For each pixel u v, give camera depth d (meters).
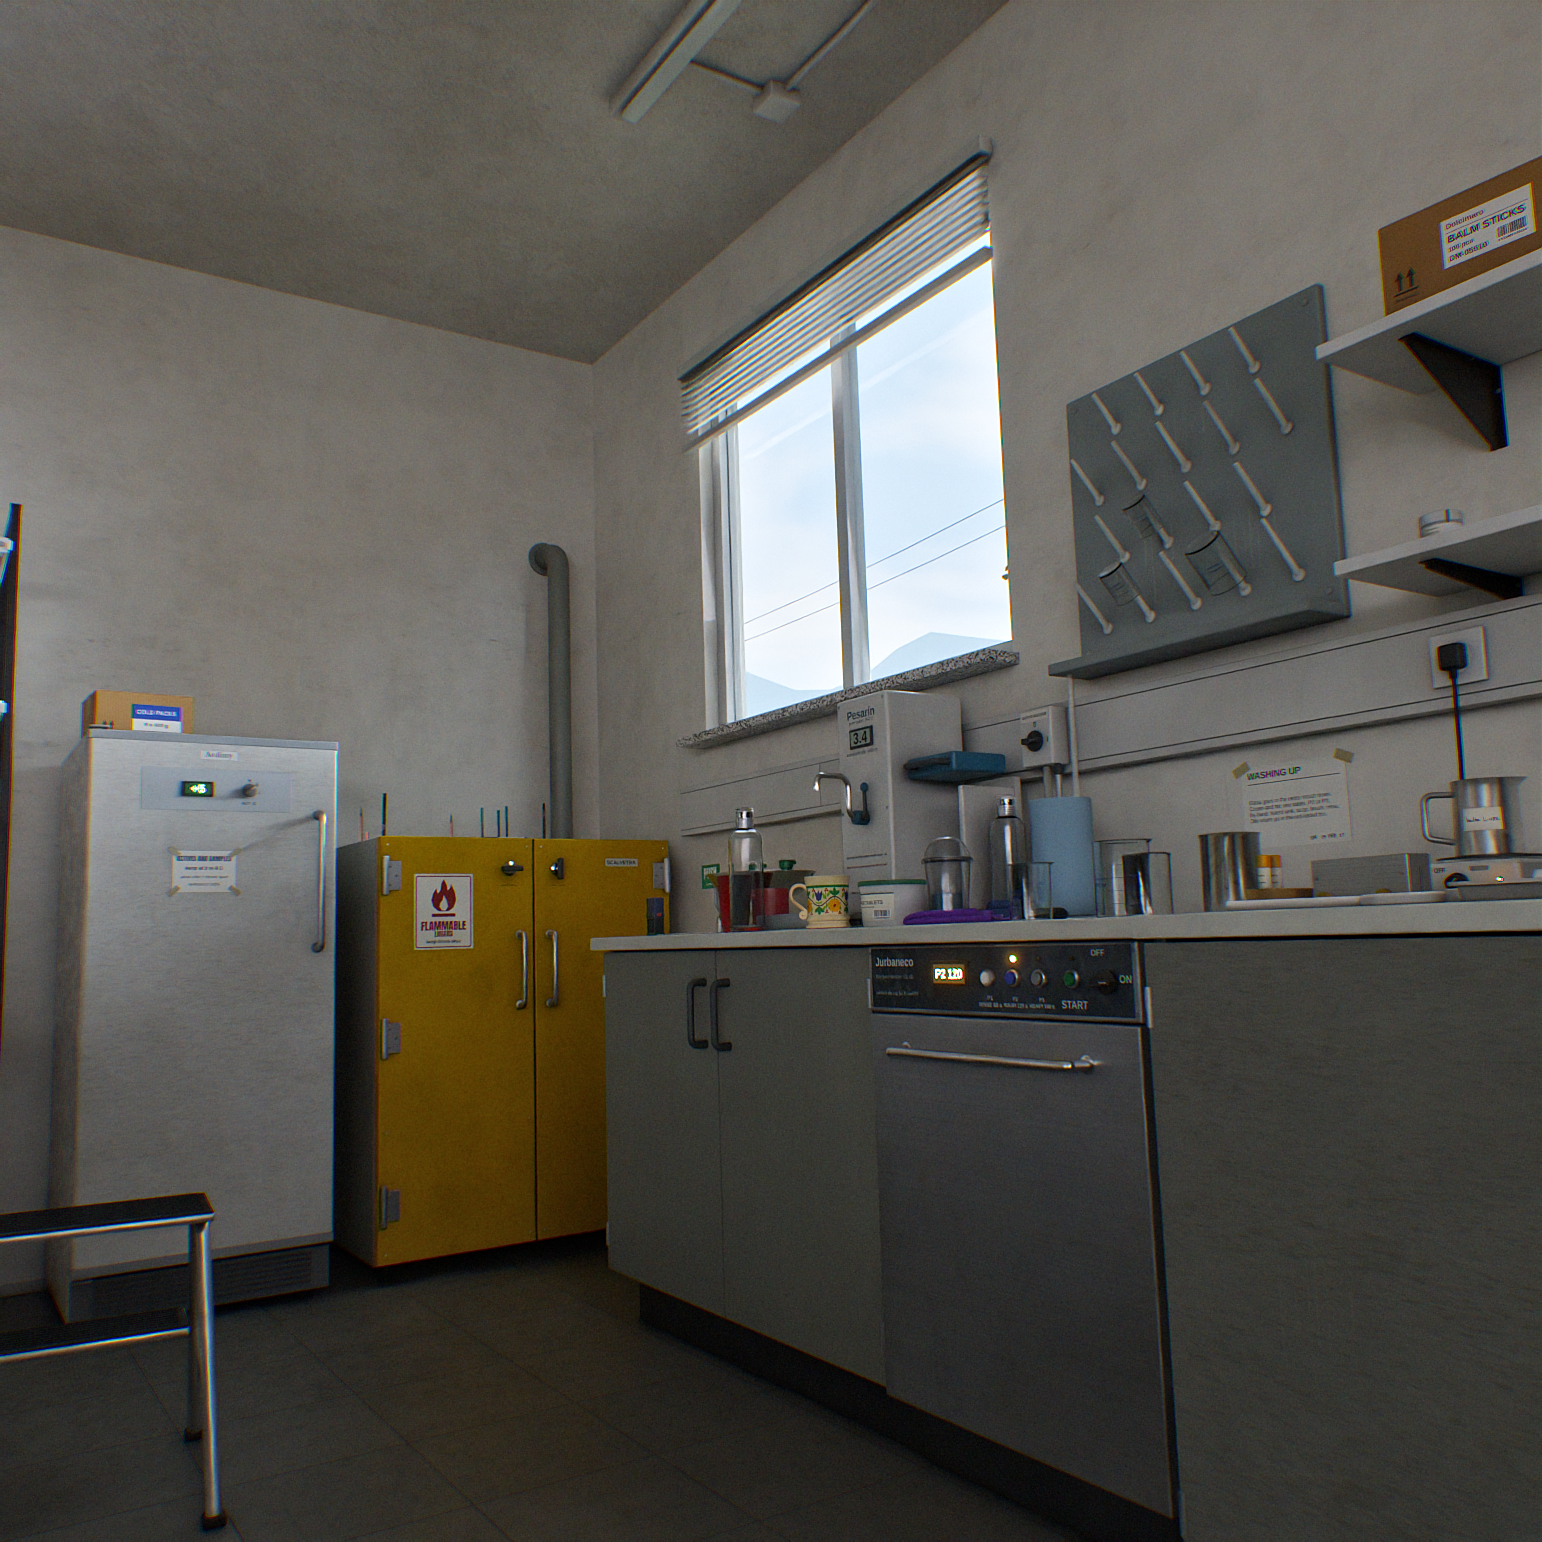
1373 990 1.398
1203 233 2.542
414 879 3.632
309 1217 3.361
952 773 2.783
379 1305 3.303
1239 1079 1.533
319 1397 2.635
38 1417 2.575
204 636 4.000
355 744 4.215
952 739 2.953
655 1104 2.913
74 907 3.325
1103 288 2.753
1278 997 1.494
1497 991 1.290
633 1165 2.988
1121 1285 1.779
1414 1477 1.341
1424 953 1.353
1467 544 1.821
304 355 4.273
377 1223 3.476
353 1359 2.872
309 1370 2.807
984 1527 1.966
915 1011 2.165
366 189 3.701
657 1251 2.879
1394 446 2.194
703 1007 2.756
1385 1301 1.374
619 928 3.960
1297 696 2.277
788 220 3.781
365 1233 3.559
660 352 4.412
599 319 4.511
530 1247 3.884
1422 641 2.092
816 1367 2.510
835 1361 2.325
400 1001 3.572
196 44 3.094
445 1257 3.793
